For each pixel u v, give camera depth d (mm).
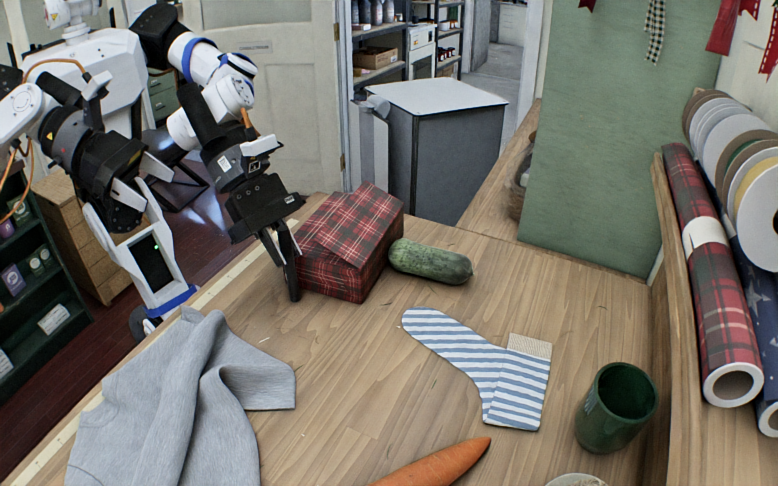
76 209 1583
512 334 602
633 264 781
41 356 1539
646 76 576
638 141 647
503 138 3523
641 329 599
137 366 524
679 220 324
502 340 597
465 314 640
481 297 669
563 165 748
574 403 503
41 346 1527
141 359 536
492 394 520
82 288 2005
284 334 609
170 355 556
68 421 459
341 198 776
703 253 253
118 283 1918
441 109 1472
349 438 478
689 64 524
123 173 540
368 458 456
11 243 1397
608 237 780
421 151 1536
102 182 480
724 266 232
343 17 2060
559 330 607
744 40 358
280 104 2361
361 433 483
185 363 491
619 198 725
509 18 7411
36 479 380
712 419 183
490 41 8012
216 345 575
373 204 722
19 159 1239
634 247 760
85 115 468
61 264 1563
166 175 583
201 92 566
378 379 548
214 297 670
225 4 2272
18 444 1216
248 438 463
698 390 188
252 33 2103
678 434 183
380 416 502
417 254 683
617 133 660
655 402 388
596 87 634
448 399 521
